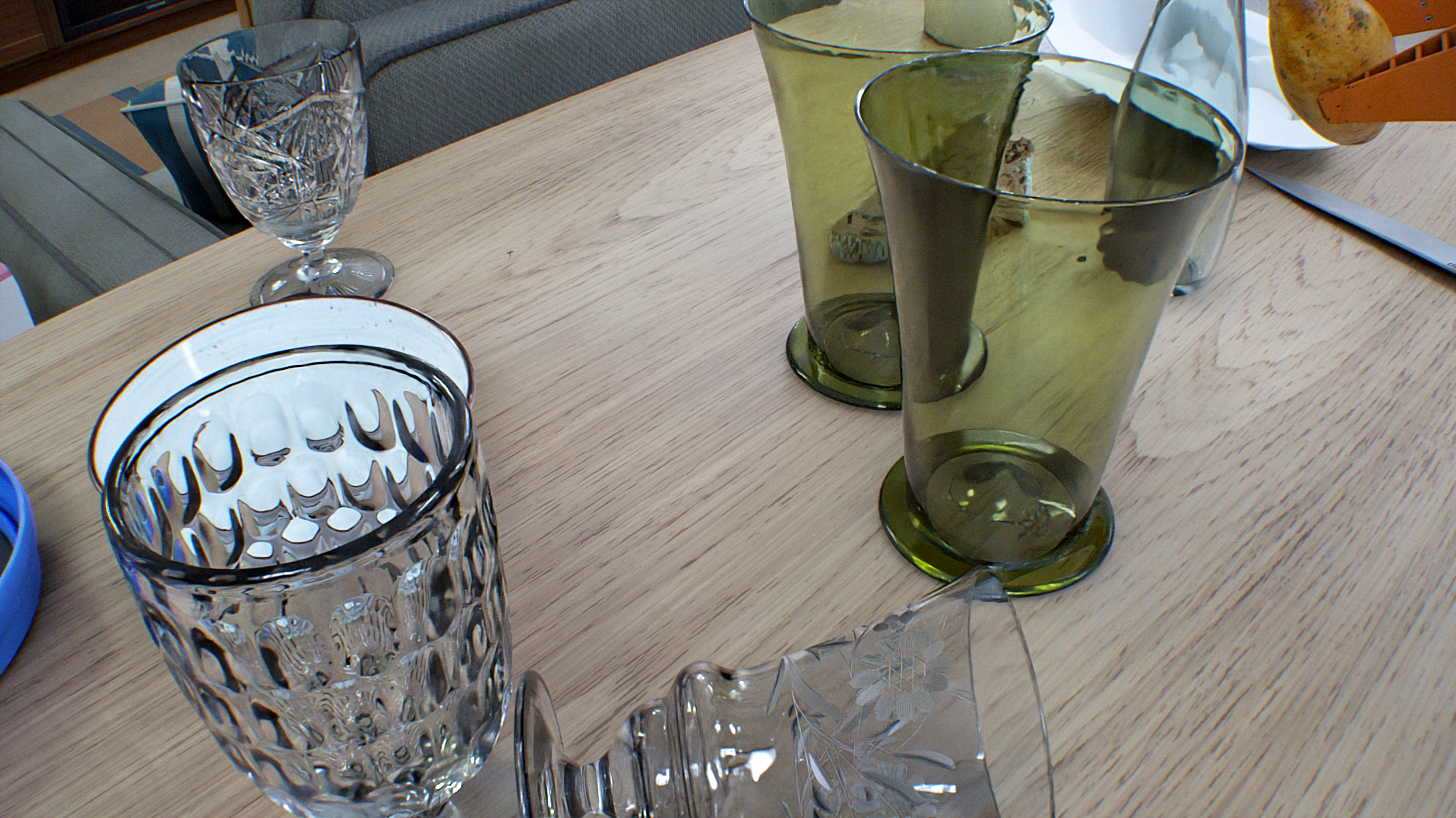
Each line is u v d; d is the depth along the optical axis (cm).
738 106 78.6
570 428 50.6
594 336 56.3
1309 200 65.8
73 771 36.3
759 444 49.4
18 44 303.3
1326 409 50.4
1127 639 40.2
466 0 84.3
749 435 49.9
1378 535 43.8
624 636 41.1
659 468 48.3
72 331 58.5
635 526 45.6
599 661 40.2
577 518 46.0
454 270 61.8
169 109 101.3
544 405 52.0
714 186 68.9
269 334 48.3
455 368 45.6
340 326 48.7
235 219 136.0
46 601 42.7
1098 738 36.8
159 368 45.5
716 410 51.4
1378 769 35.0
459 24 81.6
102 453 41.3
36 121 120.8
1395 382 52.0
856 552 44.1
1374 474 46.7
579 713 38.4
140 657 40.4
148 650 40.7
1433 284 59.2
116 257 93.0
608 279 60.6
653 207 66.9
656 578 43.3
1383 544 43.3
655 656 40.3
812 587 42.7
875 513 45.8
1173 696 38.0
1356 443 48.4
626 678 39.5
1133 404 51.0
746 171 70.4
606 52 90.7
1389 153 72.9
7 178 109.0
